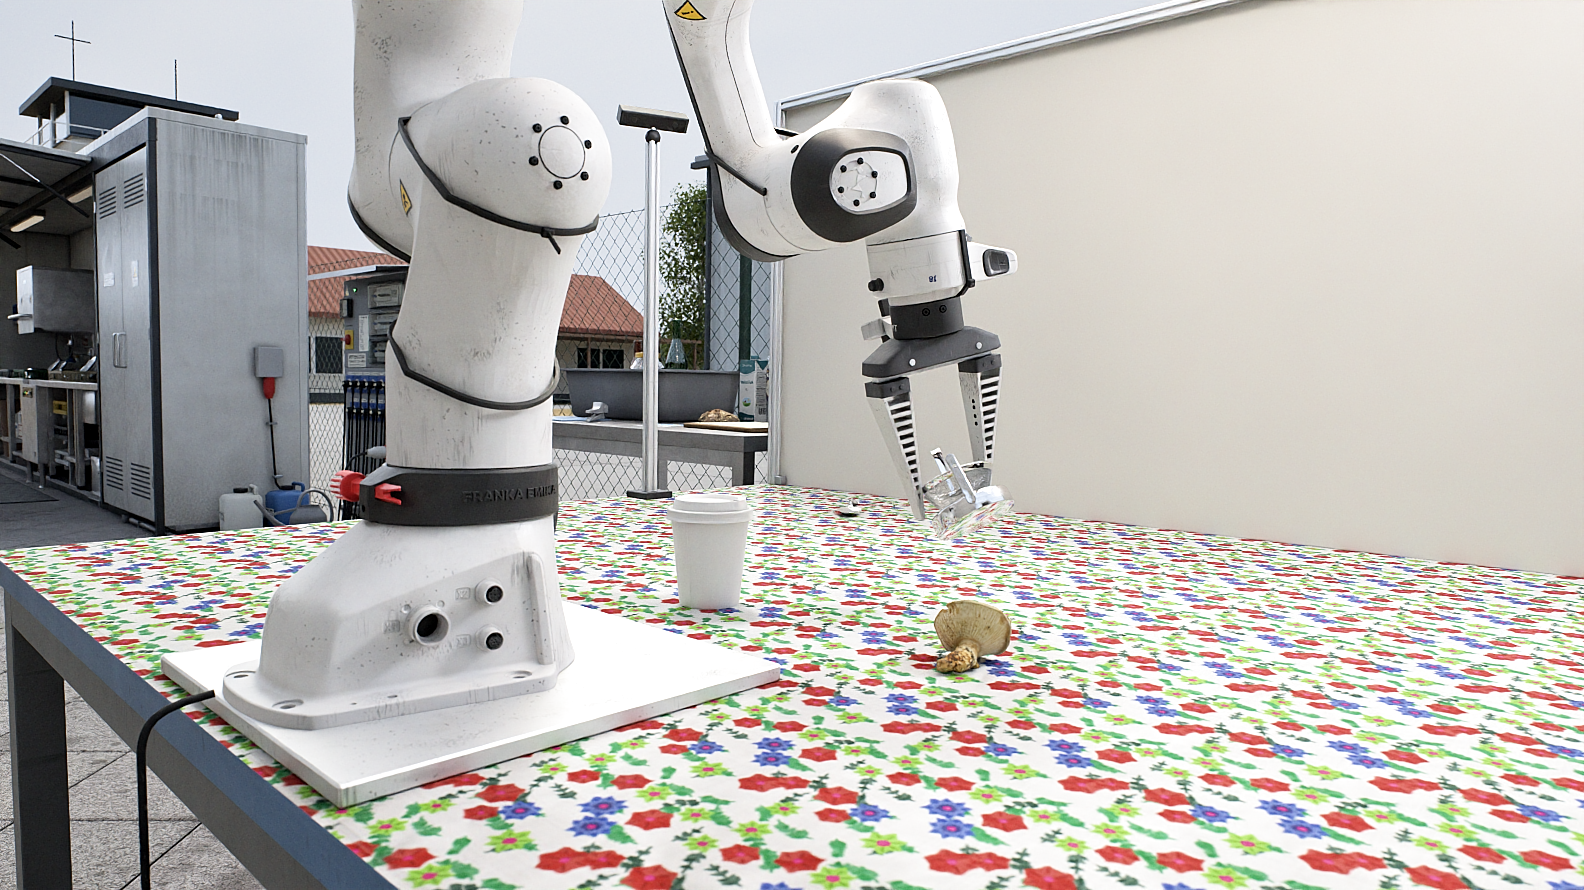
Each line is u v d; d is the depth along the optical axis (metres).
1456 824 0.487
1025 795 0.515
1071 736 0.603
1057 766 0.555
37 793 1.135
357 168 0.675
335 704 0.571
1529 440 1.188
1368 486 1.311
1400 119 1.269
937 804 0.502
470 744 0.537
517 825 0.469
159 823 2.120
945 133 0.824
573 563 1.137
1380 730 0.622
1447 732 0.620
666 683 0.653
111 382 6.272
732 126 0.848
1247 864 0.443
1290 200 1.364
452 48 0.652
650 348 1.759
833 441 1.960
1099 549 1.304
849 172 0.766
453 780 0.520
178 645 0.763
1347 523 1.330
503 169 0.566
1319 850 0.457
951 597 0.993
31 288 7.906
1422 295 1.260
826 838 0.462
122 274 5.997
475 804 0.491
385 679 0.596
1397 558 1.274
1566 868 0.442
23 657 1.119
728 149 0.855
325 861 0.463
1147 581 1.093
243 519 5.685
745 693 0.675
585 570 1.097
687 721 0.618
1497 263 1.204
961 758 0.565
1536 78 1.169
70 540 5.599
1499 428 1.209
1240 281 1.415
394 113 0.650
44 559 1.095
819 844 0.456
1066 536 1.413
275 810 0.507
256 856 0.560
